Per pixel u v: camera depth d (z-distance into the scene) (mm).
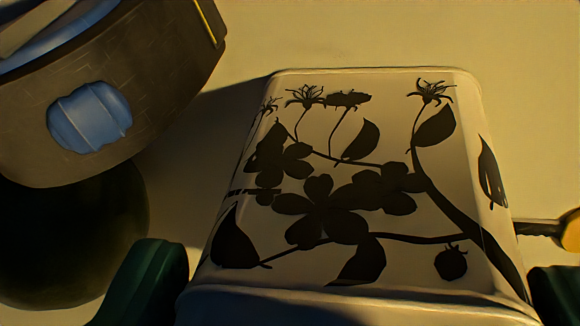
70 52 104
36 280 153
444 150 120
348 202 110
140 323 88
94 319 87
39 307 164
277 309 89
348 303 88
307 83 154
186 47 131
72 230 154
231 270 98
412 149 122
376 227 103
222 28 152
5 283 153
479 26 141
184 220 230
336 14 147
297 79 157
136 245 104
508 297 86
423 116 133
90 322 87
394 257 96
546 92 152
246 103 176
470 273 91
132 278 95
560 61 144
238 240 105
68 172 117
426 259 95
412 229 101
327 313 87
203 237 237
